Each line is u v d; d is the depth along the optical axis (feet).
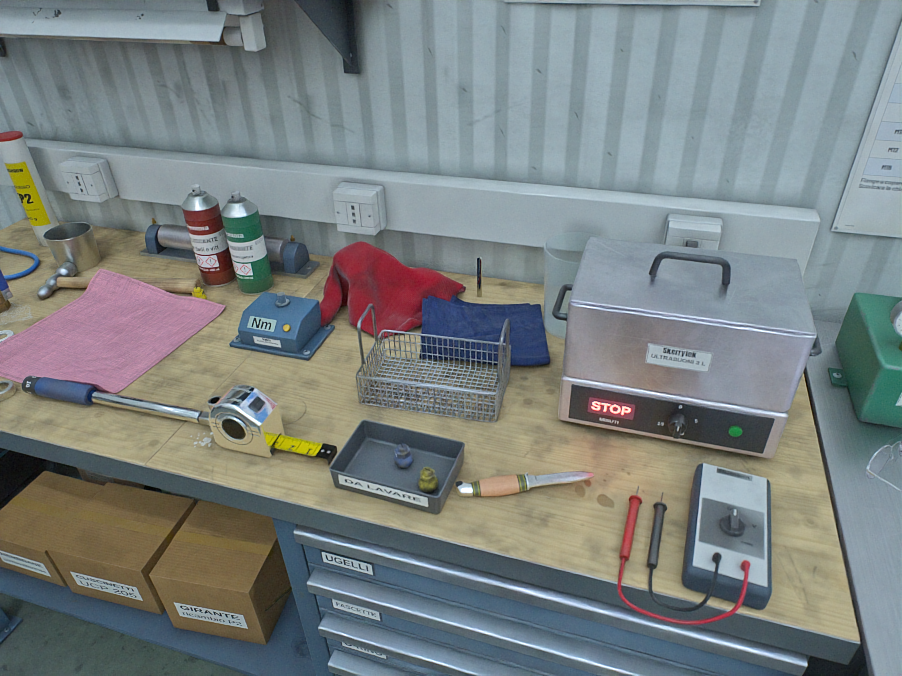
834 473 2.696
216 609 4.360
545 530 2.496
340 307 3.888
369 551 2.654
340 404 3.146
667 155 3.404
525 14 3.236
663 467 2.750
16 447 3.105
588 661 2.616
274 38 3.732
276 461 2.840
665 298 2.578
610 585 2.322
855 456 2.772
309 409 3.122
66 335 3.708
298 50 3.707
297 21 3.611
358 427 2.844
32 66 4.341
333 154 4.010
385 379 3.000
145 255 4.517
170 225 4.423
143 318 3.833
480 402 2.941
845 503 2.565
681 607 2.270
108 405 3.136
